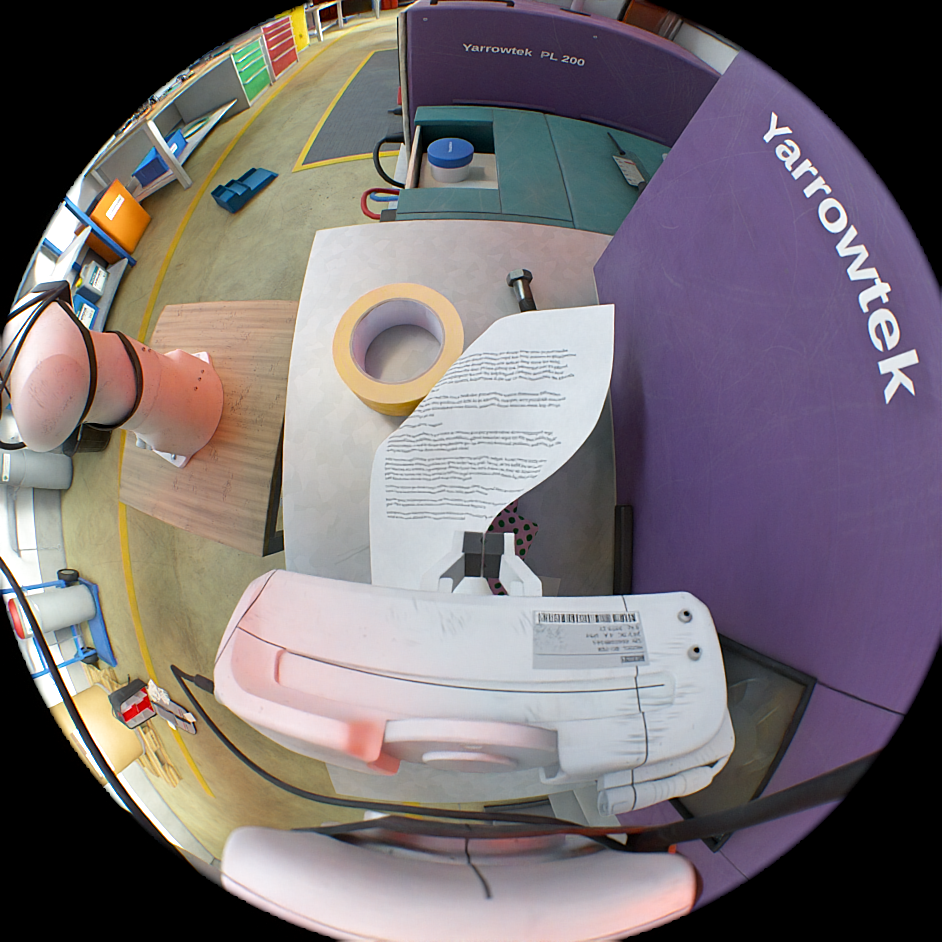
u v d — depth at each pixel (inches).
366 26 60.64
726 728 3.45
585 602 5.28
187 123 40.23
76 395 5.45
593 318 9.25
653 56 9.44
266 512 17.50
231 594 43.67
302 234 48.53
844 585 3.07
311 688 3.88
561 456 8.45
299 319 13.09
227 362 17.84
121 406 9.77
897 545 2.04
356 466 12.89
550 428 9.42
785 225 3.49
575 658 4.43
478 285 13.78
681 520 8.28
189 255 46.43
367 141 50.99
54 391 4.22
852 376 2.99
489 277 13.85
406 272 13.59
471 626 4.90
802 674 3.41
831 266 2.79
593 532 13.42
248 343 18.03
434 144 17.08
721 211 5.12
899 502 2.10
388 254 13.59
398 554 12.51
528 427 9.93
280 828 38.41
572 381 9.18
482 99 18.20
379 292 11.42
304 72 53.40
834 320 3.13
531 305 13.05
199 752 38.91
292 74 53.07
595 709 3.83
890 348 2.02
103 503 41.51
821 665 3.07
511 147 16.46
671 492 8.79
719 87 2.70
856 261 2.17
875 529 2.57
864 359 2.66
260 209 48.28
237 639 4.00
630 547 10.83
